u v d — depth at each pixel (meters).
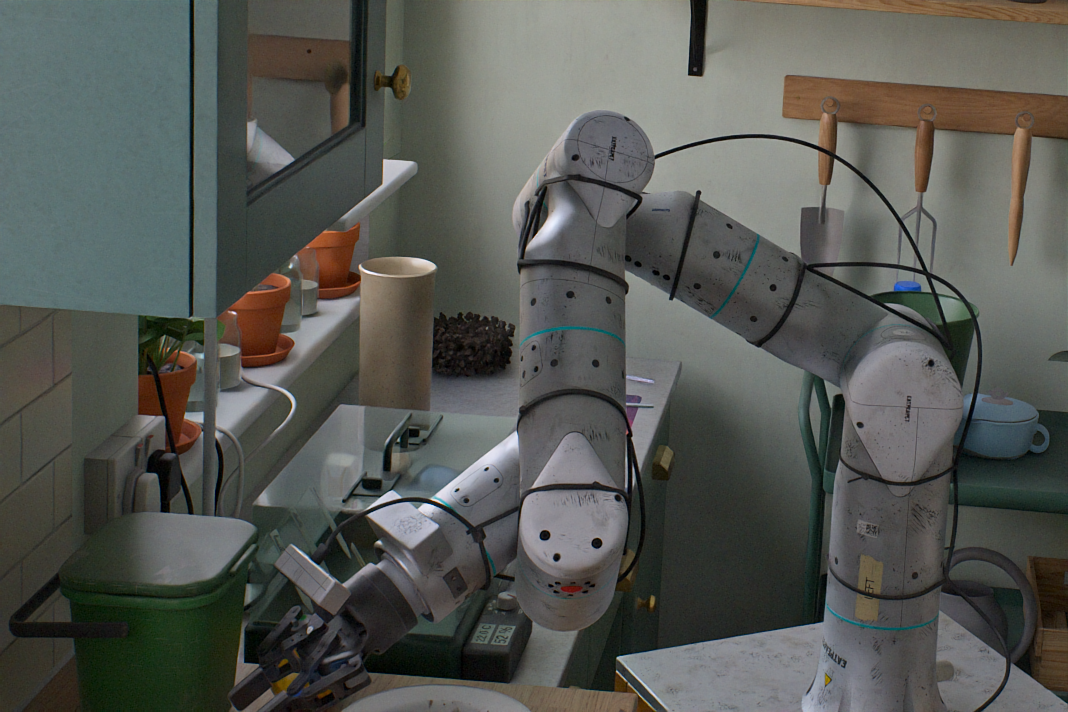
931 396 2.133
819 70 3.435
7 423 1.975
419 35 3.456
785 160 3.471
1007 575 3.608
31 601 1.974
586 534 1.893
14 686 2.046
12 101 1.537
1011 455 3.321
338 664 1.955
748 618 3.649
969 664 2.411
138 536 2.028
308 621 2.009
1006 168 3.455
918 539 2.184
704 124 3.464
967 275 3.498
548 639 2.404
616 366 2.005
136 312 1.567
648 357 3.556
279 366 2.839
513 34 3.448
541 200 2.084
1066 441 3.438
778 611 3.643
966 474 3.246
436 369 3.313
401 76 1.977
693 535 3.621
